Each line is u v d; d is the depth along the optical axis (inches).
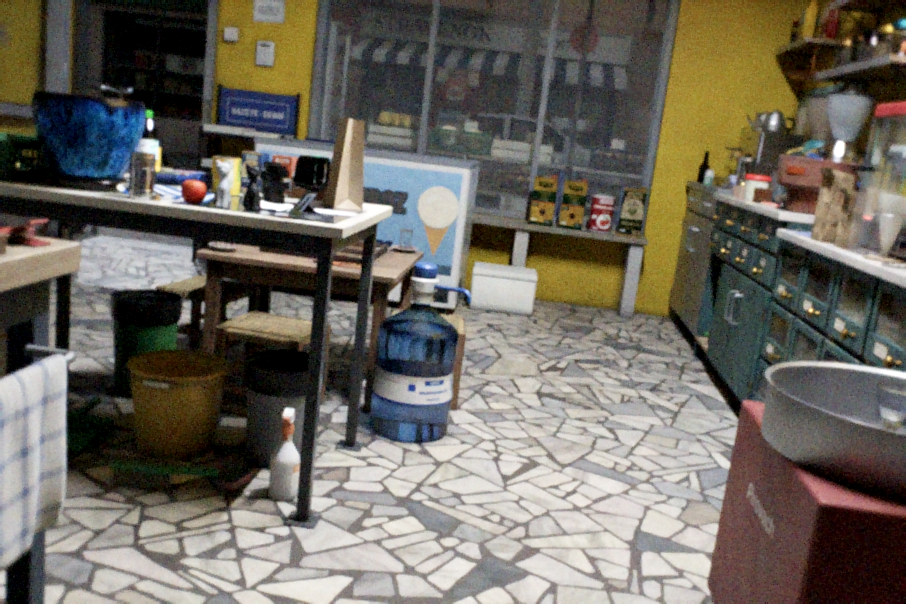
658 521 94.43
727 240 156.56
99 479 88.16
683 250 204.48
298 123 216.27
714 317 158.74
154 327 110.58
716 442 123.65
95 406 103.74
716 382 157.69
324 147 180.98
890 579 53.53
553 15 207.95
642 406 137.03
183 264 209.23
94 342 135.69
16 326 38.77
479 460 105.97
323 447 104.07
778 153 184.98
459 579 77.14
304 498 83.60
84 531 77.36
